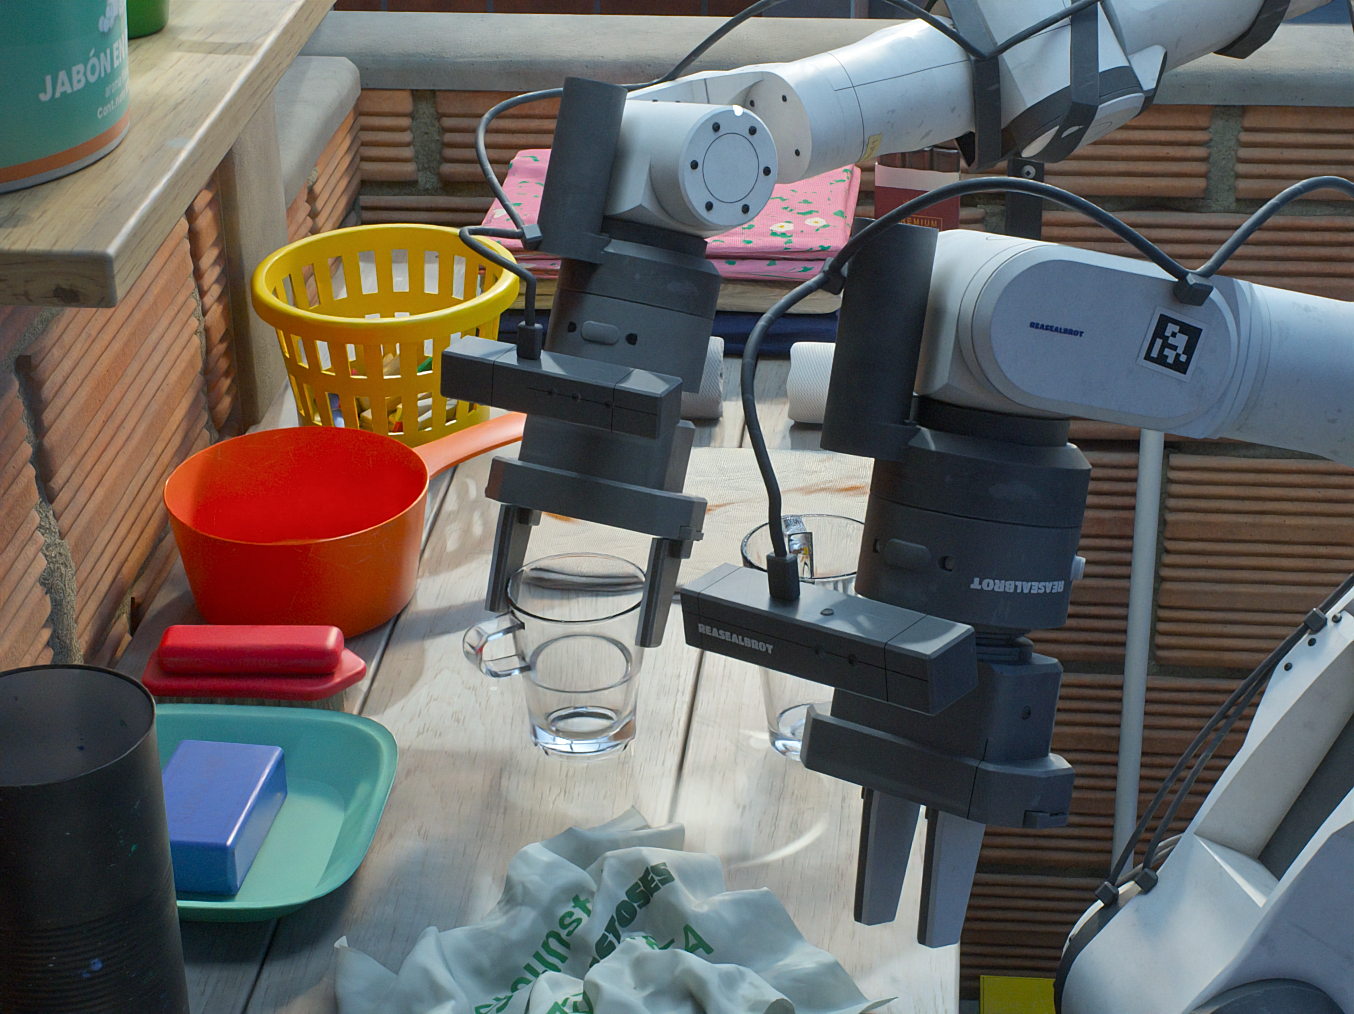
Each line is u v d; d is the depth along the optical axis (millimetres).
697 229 1478
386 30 2301
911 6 1508
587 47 2251
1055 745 2483
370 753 1494
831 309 1996
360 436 1731
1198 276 1069
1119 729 2471
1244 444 2336
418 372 1917
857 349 1097
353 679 1557
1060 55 1565
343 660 1569
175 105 1090
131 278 977
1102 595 2410
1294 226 2237
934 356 1102
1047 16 1567
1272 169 2218
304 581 1612
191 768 1459
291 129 2083
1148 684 2445
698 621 1093
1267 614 2402
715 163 1444
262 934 1388
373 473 1734
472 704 1584
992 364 1065
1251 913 1640
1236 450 2339
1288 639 1709
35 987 1196
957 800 1103
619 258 1461
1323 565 2373
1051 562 1100
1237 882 1659
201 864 1400
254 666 1549
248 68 1132
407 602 1680
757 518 1772
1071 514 1105
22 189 1008
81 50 1005
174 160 1034
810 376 1880
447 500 1815
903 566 1099
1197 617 2409
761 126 1458
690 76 1559
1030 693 1108
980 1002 2484
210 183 1831
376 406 1822
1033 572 1095
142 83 1115
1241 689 1717
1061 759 1126
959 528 1089
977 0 1581
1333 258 2247
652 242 1470
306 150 2070
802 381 1880
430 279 2155
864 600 1066
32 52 986
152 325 1702
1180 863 1706
